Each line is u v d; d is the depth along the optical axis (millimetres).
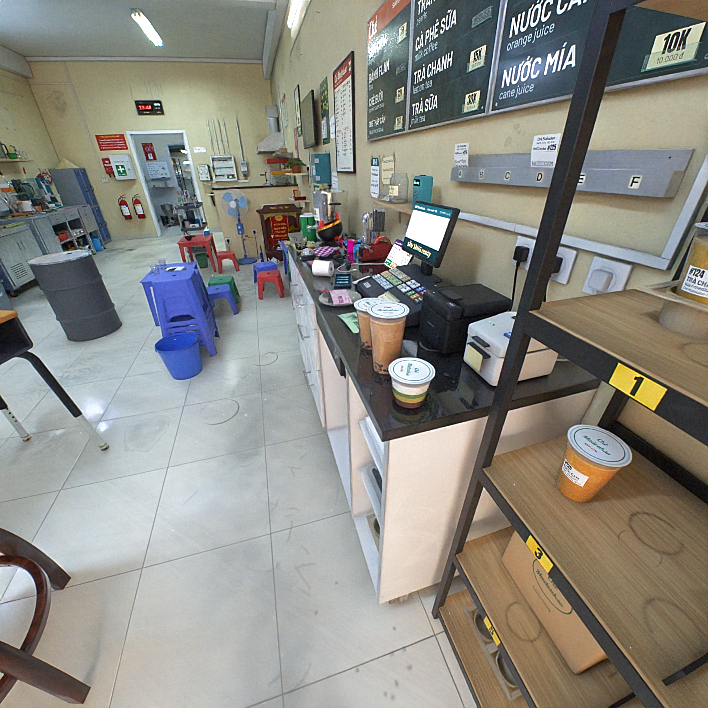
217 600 1102
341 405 1611
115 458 1668
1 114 4751
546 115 740
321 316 1092
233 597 1110
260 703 876
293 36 3458
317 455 1664
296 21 3188
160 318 2332
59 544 1274
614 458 494
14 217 4513
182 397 2111
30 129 5403
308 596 1110
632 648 382
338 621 1045
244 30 4863
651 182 537
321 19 2345
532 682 596
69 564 1206
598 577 454
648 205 574
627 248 622
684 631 393
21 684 902
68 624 1037
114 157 6268
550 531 516
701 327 362
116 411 2000
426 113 1195
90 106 5891
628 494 568
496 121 893
